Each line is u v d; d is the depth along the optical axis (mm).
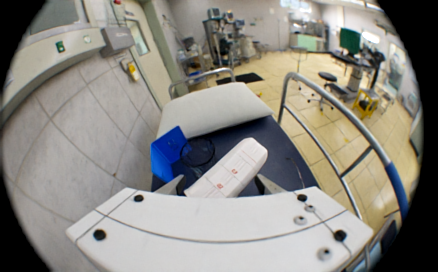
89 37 192
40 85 88
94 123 311
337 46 2947
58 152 153
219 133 519
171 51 1929
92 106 308
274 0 2646
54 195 104
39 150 92
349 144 955
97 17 245
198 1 2741
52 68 96
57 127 160
